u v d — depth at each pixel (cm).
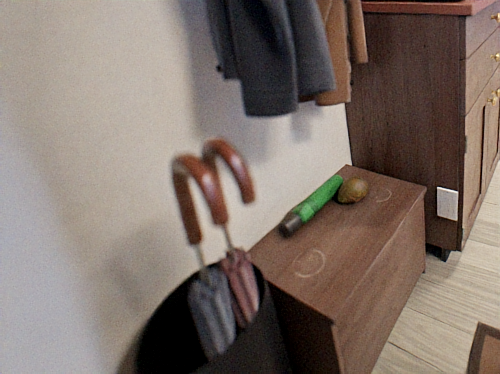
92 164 46.2
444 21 88.2
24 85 39.6
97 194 46.9
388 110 103.5
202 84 64.0
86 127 45.3
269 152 81.8
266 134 80.8
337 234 78.3
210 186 32.5
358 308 66.1
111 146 48.4
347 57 80.6
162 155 56.1
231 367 46.0
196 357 59.0
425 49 92.7
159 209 55.6
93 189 46.4
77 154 44.5
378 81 102.5
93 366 12.4
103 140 47.3
